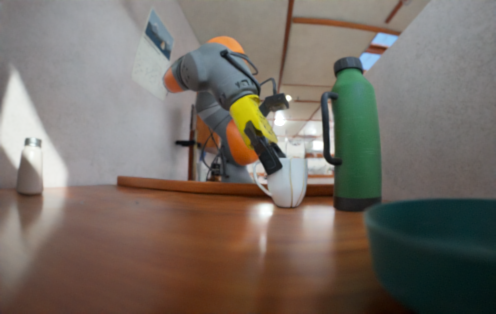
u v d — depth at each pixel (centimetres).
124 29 56.9
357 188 27.7
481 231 6.7
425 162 25.3
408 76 28.6
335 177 32.1
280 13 107.8
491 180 12.5
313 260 12.5
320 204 36.6
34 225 11.4
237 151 78.7
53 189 30.5
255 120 34.9
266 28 124.1
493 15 9.7
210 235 18.3
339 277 9.7
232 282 9.8
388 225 10.3
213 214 27.9
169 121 102.5
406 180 30.5
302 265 11.9
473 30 12.8
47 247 8.8
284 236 18.4
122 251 11.8
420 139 26.7
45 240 9.7
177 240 16.1
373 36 111.8
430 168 24.0
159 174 92.0
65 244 10.2
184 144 109.1
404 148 31.5
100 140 52.3
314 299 7.8
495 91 11.6
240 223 23.5
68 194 28.7
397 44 30.2
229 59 38.1
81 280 7.0
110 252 11.2
